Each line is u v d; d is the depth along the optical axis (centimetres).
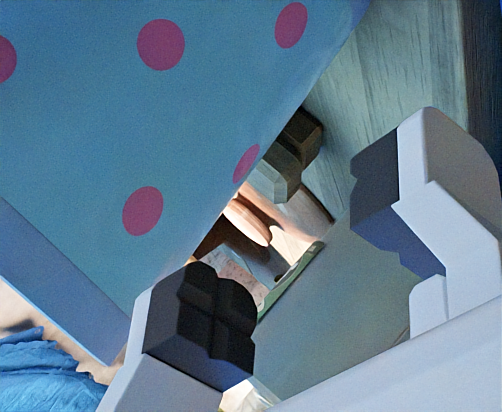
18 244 26.3
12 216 26.2
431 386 10.4
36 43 26.7
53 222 26.7
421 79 36.9
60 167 26.7
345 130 47.2
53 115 26.6
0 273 26.1
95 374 375.5
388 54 37.2
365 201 14.6
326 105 46.4
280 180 47.8
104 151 27.2
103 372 379.3
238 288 18.5
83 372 351.4
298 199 60.7
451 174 14.3
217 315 18.0
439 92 36.6
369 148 15.2
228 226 83.2
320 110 47.5
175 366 17.6
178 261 31.3
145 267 29.5
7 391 315.8
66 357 338.0
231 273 483.0
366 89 41.4
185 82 28.3
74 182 26.9
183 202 29.6
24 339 316.8
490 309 10.4
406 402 10.5
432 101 37.7
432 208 13.2
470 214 12.6
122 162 27.6
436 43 33.8
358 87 41.8
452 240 12.5
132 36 27.5
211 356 17.4
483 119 38.4
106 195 27.5
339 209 59.0
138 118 27.6
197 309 17.6
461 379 10.1
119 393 17.2
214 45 28.6
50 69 26.7
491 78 36.5
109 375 384.3
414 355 10.9
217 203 31.5
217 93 29.1
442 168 14.2
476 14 32.2
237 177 31.8
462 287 11.9
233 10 28.8
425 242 12.9
